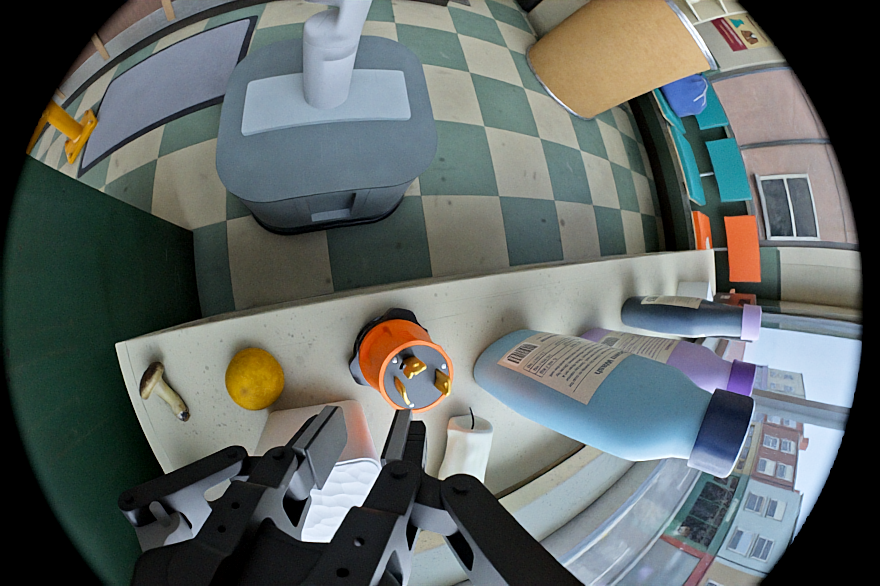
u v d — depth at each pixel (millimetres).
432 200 820
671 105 794
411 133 481
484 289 259
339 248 730
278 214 492
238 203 608
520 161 940
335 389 214
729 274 938
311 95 359
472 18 824
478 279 256
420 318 238
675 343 202
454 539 59
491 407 273
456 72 817
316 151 419
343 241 733
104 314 195
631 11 330
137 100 333
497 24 879
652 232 1399
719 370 139
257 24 486
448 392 152
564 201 1036
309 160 417
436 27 766
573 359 175
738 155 635
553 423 157
